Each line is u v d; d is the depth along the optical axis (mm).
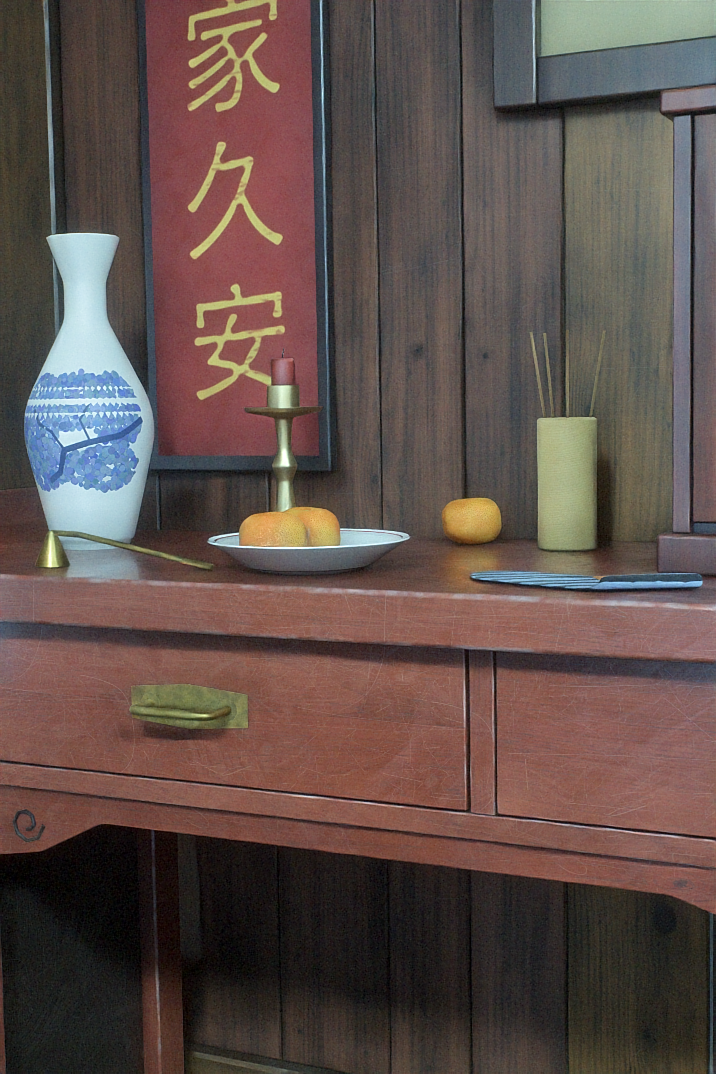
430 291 1679
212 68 1750
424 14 1653
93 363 1564
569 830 1187
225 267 1766
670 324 1568
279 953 1846
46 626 1387
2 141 1882
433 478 1698
